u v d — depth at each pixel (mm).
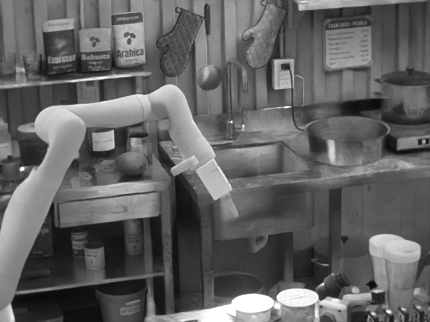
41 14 4533
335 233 4420
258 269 5111
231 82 4822
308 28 4863
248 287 4665
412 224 5248
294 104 4924
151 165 4504
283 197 4399
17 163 4374
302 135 4809
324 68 4904
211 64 4800
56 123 2736
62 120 2736
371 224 5192
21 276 4438
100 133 4573
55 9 4564
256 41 4725
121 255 4659
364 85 5007
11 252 2776
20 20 4541
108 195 4324
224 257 5050
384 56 4992
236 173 4751
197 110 4819
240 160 4738
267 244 5086
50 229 4620
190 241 4986
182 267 5012
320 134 4659
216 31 4763
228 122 4746
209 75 4714
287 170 4730
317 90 4933
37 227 2789
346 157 4414
